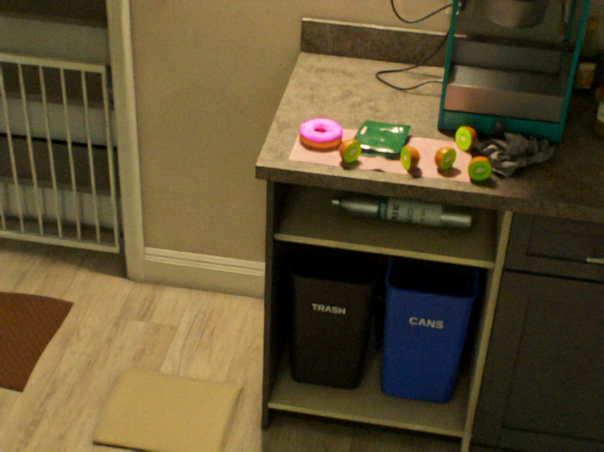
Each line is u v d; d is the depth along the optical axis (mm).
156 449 2841
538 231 2386
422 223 2596
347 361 2853
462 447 2840
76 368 3104
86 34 3834
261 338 3247
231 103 3019
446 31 2779
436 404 2890
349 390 2922
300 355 2871
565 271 2427
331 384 2918
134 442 2854
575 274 2427
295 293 2739
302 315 2780
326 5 2795
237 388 3031
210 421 2917
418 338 2758
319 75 2760
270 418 2966
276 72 2936
